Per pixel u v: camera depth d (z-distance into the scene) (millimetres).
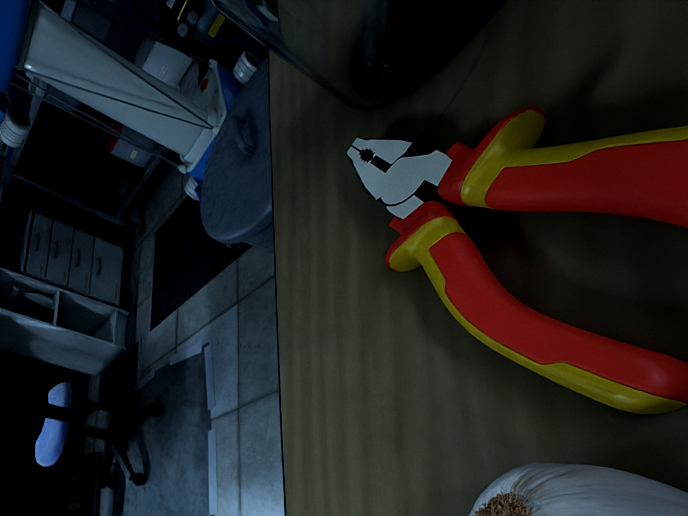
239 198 1065
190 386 2180
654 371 169
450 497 220
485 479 210
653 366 169
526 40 248
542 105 232
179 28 2099
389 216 282
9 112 1727
